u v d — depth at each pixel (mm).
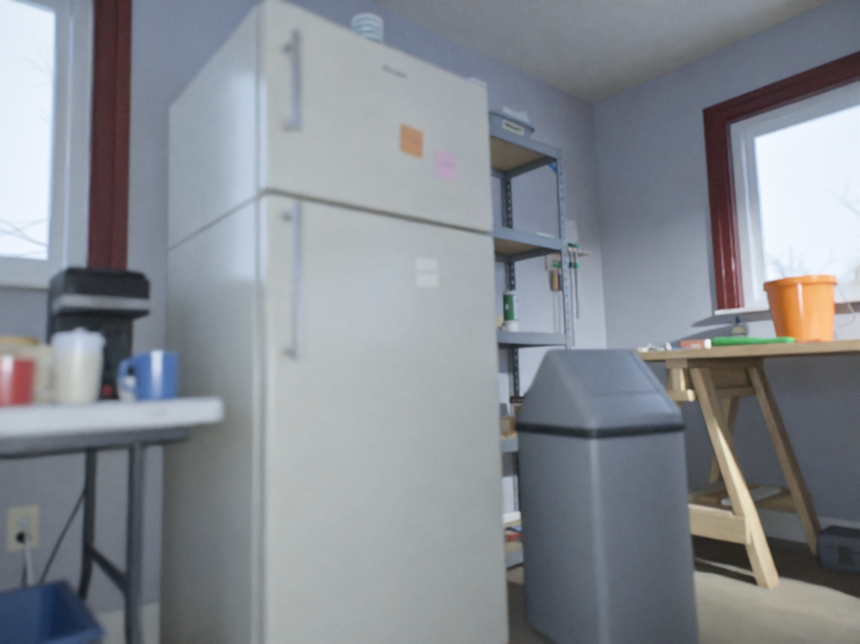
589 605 1573
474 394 1640
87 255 1798
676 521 1671
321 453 1320
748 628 1795
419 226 1569
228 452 1399
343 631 1313
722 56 3058
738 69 2994
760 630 1779
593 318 3445
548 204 3273
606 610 1536
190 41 2059
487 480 1640
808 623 1823
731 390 2545
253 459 1292
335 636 1300
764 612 1910
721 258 2995
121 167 1858
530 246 2800
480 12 2701
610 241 3511
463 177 1694
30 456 1654
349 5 2518
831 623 1819
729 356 2266
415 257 1550
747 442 2881
